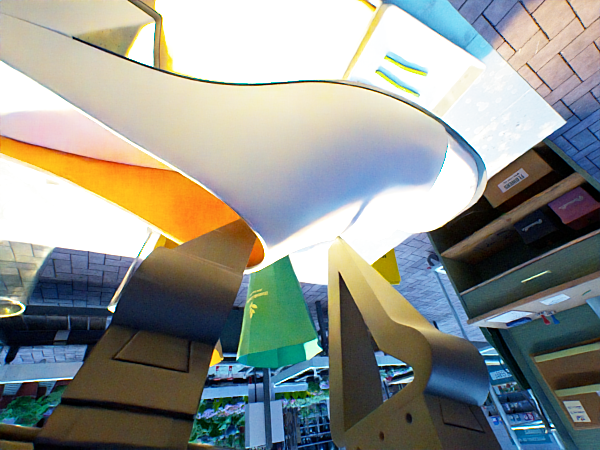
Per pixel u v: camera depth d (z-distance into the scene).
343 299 0.116
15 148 0.127
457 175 0.146
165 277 0.053
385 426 0.076
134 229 0.665
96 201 0.580
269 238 0.095
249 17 0.367
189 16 0.358
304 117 0.111
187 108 0.104
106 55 0.103
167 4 0.346
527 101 0.535
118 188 0.133
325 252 0.878
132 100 0.097
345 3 0.370
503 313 1.601
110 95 0.094
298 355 0.741
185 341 0.053
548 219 1.675
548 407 1.662
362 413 0.095
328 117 0.114
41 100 0.113
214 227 0.141
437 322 5.269
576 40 1.370
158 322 0.051
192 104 0.106
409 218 0.178
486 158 0.643
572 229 1.779
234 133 0.101
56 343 2.246
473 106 0.526
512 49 1.357
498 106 0.535
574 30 1.332
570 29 1.325
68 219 0.610
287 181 0.097
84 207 0.589
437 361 0.069
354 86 0.133
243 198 0.089
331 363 0.107
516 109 0.546
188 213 0.139
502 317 1.660
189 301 0.053
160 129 0.094
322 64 0.427
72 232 0.644
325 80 0.133
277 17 0.372
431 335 0.074
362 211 0.121
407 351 0.076
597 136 1.911
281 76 0.432
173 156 0.089
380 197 0.121
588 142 1.945
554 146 1.579
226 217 0.149
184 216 0.137
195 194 0.148
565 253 1.441
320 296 3.455
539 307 1.603
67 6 0.108
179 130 0.096
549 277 1.473
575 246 1.415
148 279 0.052
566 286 1.389
